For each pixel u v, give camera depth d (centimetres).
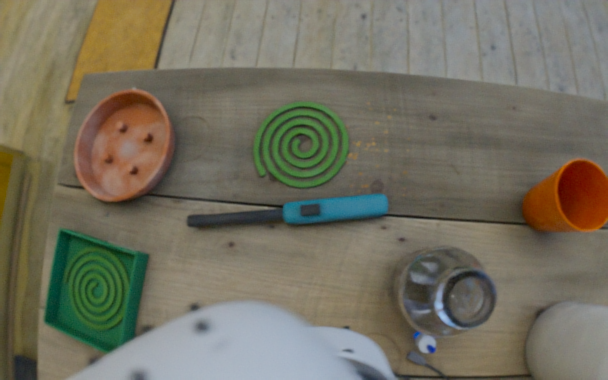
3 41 158.1
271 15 138.0
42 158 137.0
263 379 5.9
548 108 44.0
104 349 40.6
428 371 39.1
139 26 143.5
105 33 145.4
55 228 47.8
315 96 47.5
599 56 120.9
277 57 133.5
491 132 44.1
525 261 40.4
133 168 46.2
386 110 46.1
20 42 155.2
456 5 131.3
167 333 7.2
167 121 45.2
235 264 44.1
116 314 43.8
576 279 39.1
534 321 38.7
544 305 39.0
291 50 133.5
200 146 47.7
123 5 147.8
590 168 33.1
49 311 42.8
